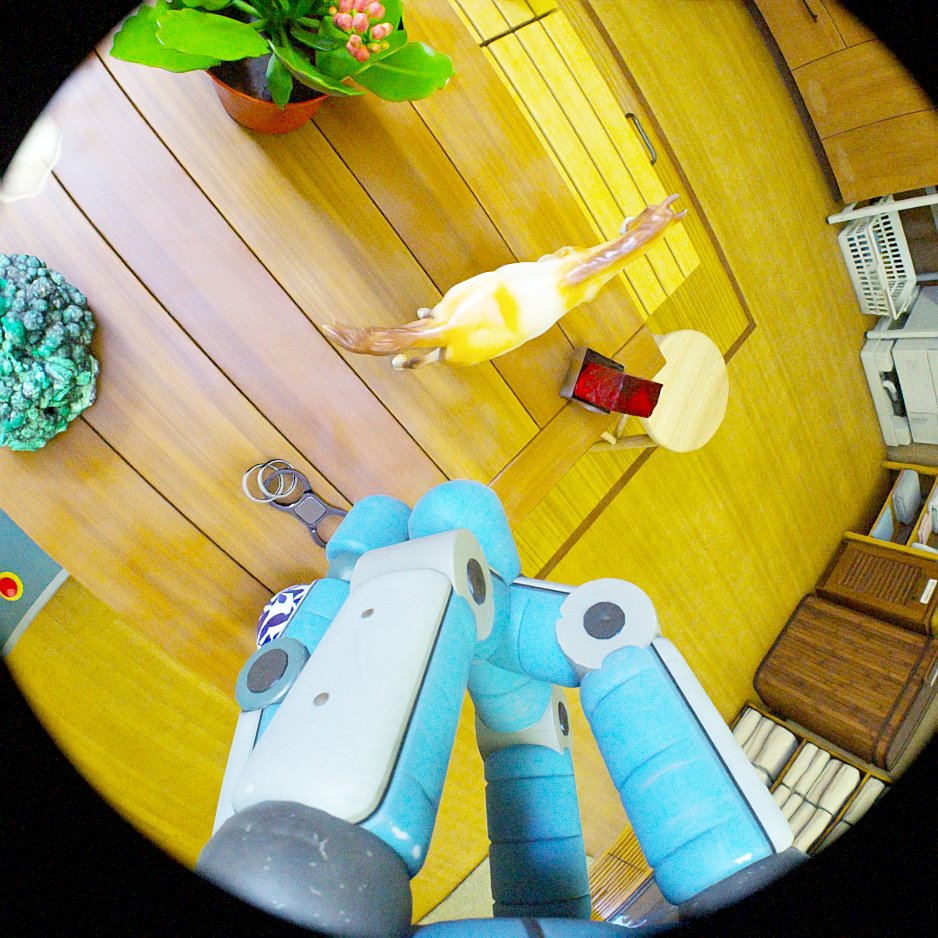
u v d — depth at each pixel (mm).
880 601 1839
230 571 331
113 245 280
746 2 1591
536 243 424
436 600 73
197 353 310
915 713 1478
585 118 790
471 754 1303
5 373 214
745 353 1699
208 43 185
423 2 356
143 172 283
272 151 319
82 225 269
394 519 155
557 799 101
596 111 802
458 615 75
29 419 235
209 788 978
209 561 324
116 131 271
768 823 56
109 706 875
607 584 100
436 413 394
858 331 2107
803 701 1734
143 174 283
